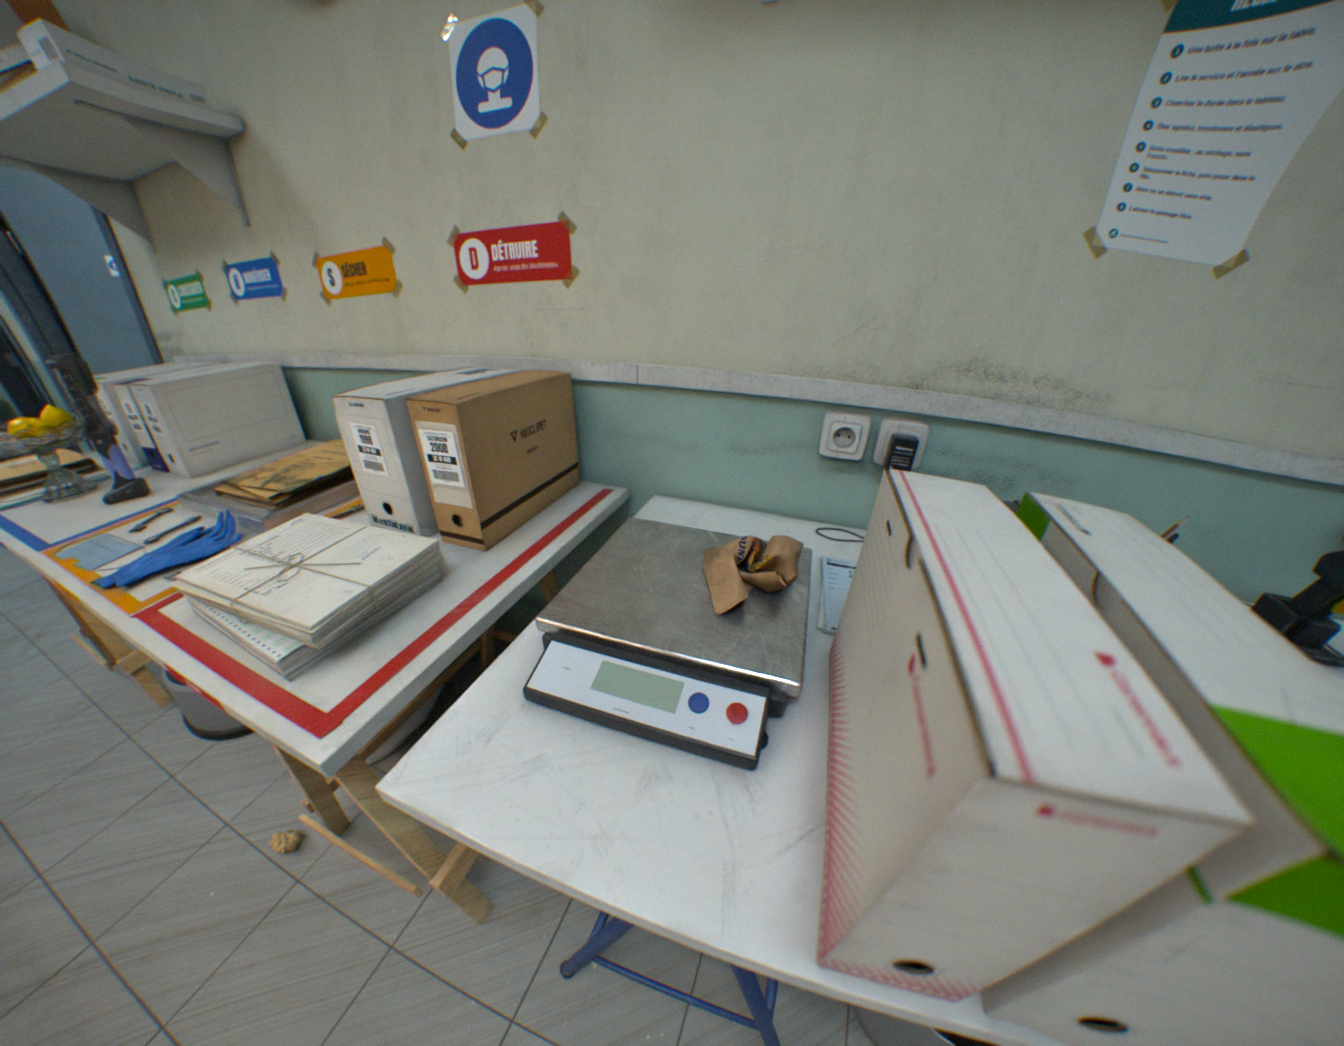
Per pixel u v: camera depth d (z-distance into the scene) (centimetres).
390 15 66.9
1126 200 49.0
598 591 55.9
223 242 107.3
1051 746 14.3
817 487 85.6
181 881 80.2
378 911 81.7
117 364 217.7
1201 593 23.2
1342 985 12.2
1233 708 15.2
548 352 91.4
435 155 78.2
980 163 53.6
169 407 92.8
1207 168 44.0
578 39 61.5
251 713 41.4
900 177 58.0
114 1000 62.0
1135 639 20.6
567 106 67.2
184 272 118.9
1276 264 45.5
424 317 97.4
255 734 116.6
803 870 32.2
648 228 73.3
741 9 53.4
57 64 61.7
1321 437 51.3
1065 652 18.7
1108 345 58.0
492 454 69.2
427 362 101.4
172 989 64.3
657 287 77.8
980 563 25.9
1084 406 63.0
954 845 15.9
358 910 81.3
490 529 72.2
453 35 66.0
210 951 70.3
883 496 39.5
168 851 85.1
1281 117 40.0
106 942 68.6
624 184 70.9
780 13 52.3
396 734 113.1
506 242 82.5
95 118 73.7
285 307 110.8
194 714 109.1
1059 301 58.0
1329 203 41.6
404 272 93.4
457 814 35.3
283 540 60.1
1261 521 59.0
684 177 67.5
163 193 106.3
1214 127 42.1
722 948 27.6
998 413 67.1
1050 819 13.7
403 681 46.9
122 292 211.5
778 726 44.6
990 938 18.7
